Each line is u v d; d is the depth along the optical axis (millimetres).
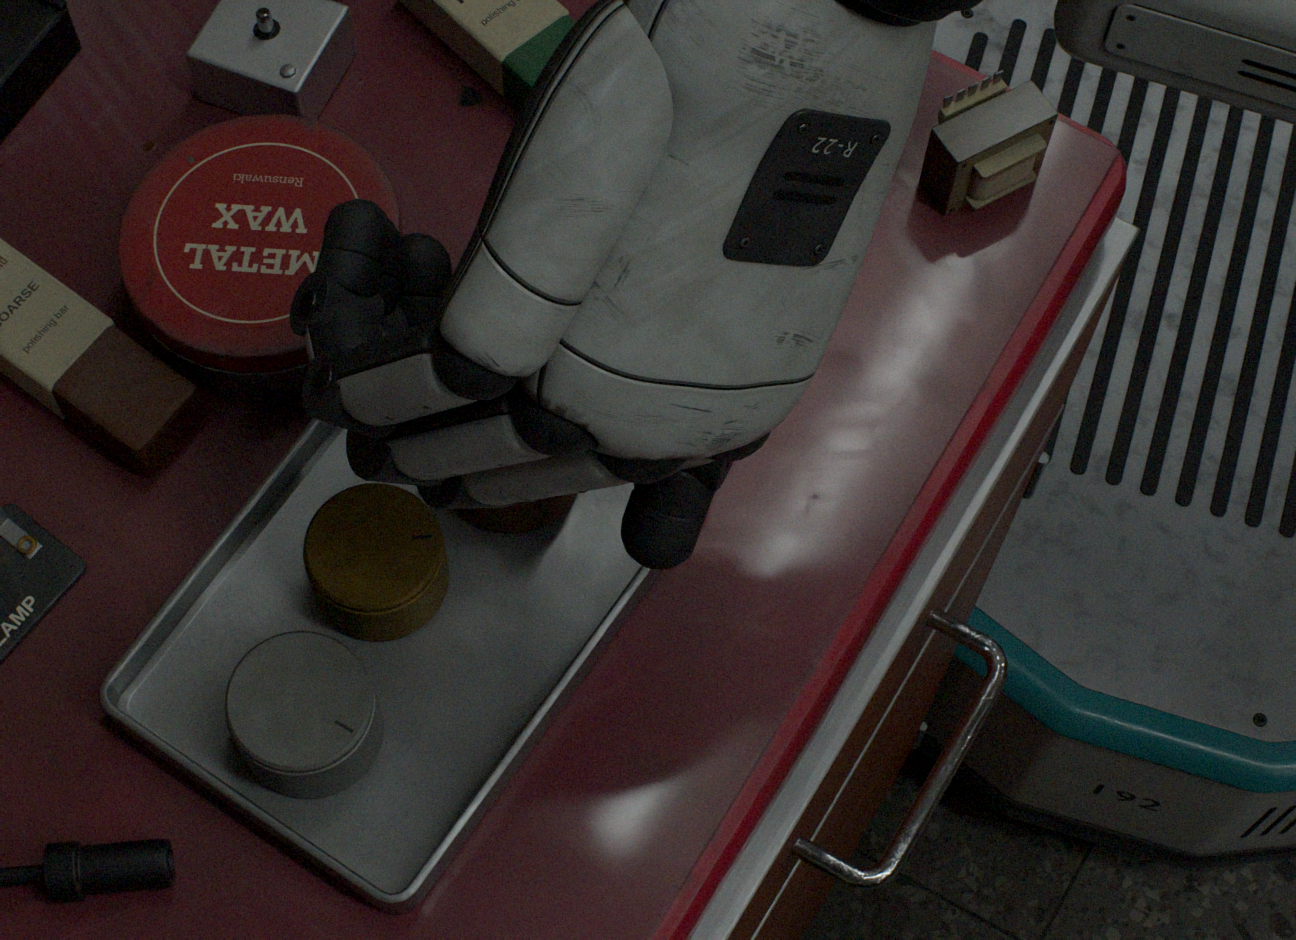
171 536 669
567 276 476
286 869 627
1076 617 1238
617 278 482
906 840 742
